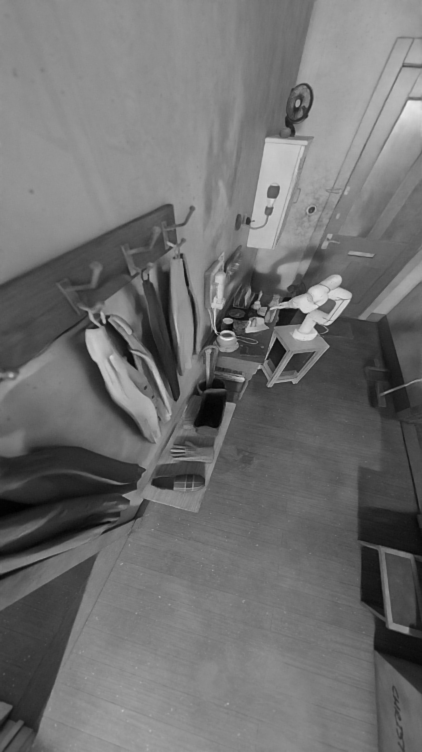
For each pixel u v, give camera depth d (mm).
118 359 460
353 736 942
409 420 1908
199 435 1357
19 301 287
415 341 2118
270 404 2016
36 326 320
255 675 1034
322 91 1451
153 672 1027
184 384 1362
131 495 1105
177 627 1120
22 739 880
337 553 1340
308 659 1072
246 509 1469
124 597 1180
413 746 825
